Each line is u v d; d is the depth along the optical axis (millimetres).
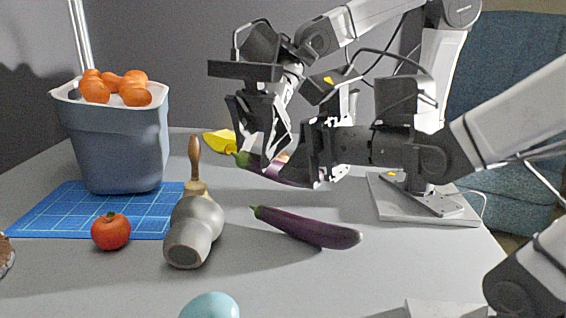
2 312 476
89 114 651
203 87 1128
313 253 609
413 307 485
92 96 679
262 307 497
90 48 1100
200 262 546
